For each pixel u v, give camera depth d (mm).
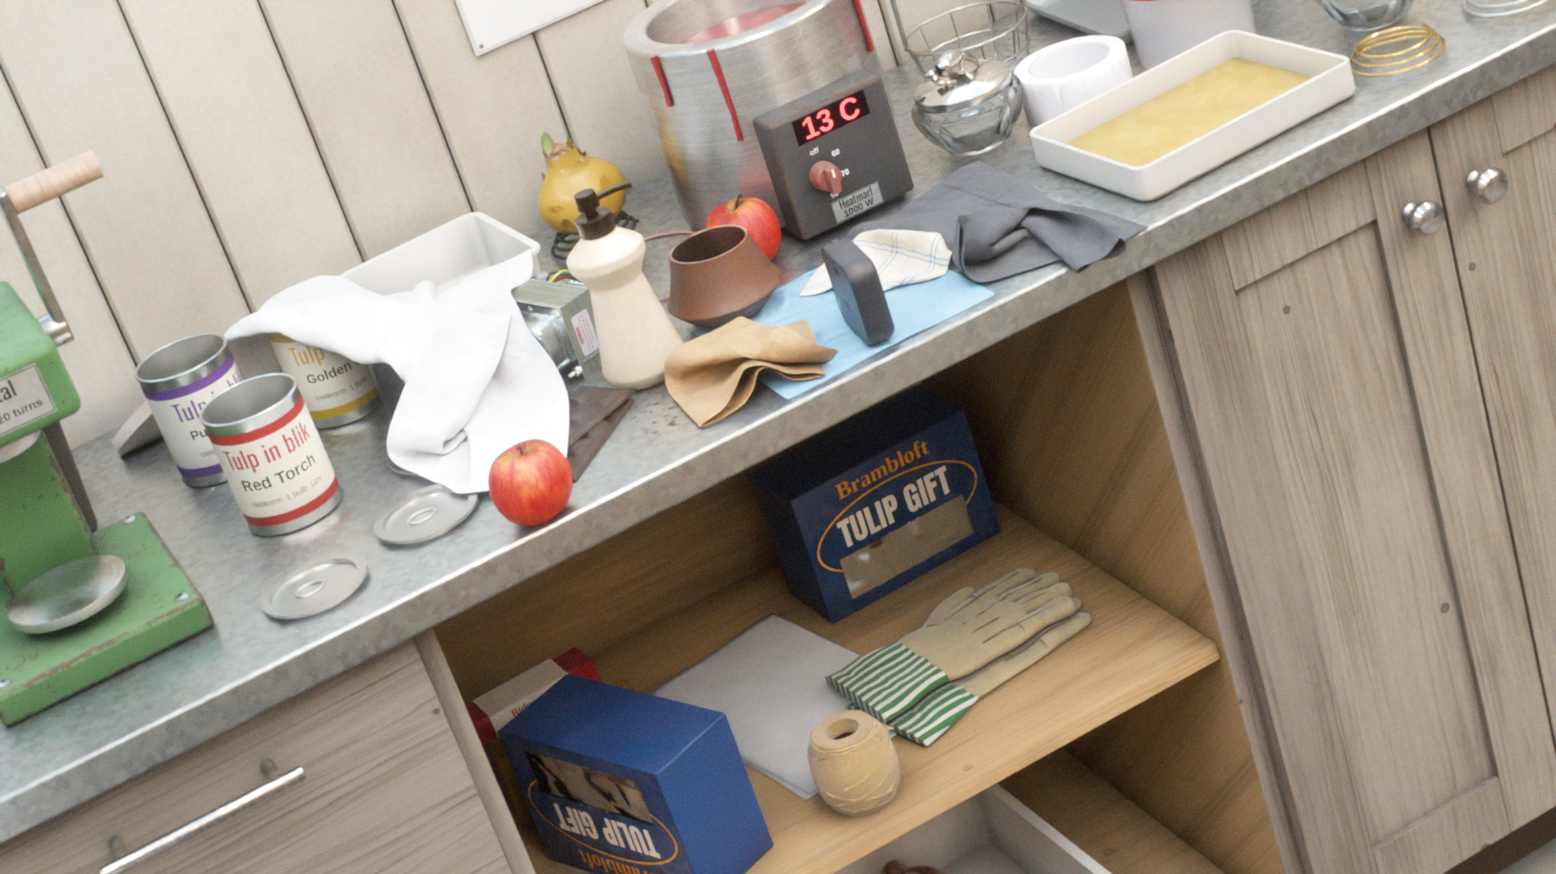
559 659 2719
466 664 2823
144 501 2434
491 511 2210
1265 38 2515
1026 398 2707
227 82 2555
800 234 2485
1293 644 2557
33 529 2240
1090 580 2719
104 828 2100
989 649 2620
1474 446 2579
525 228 2728
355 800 2185
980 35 2852
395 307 2404
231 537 2313
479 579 2144
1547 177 2529
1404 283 2484
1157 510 2541
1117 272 2314
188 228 2581
